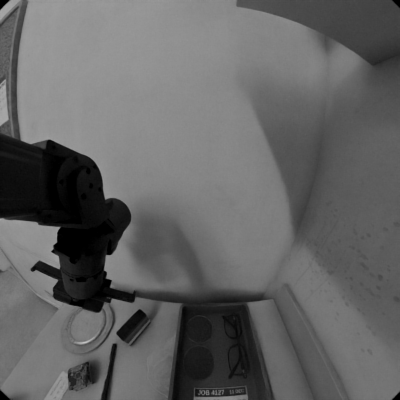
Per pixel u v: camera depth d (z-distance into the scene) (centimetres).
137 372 12.2
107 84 15.1
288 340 17.3
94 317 19.7
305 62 12.9
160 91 16.2
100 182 10.5
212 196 22.7
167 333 20.5
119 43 12.2
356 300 9.3
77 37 10.3
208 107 17.3
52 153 5.7
